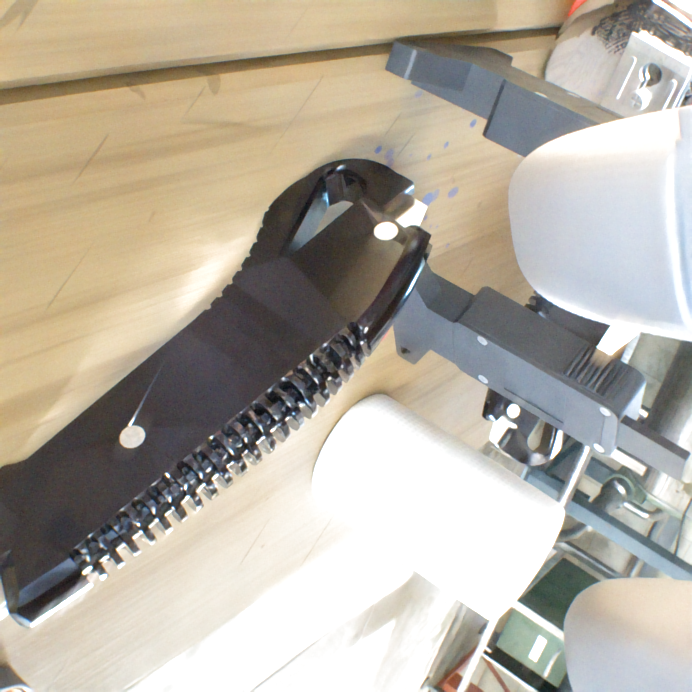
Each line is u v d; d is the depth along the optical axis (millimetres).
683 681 122
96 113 211
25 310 222
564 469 4676
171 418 243
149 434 241
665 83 339
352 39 269
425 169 335
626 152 111
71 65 199
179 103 229
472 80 292
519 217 128
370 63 284
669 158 106
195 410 244
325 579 3059
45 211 213
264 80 251
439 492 356
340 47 272
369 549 3234
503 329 337
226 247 270
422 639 4282
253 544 368
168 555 323
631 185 109
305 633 3148
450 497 354
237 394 245
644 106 344
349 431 370
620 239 112
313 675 3402
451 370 439
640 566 4826
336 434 371
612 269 114
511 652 4417
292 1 243
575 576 4590
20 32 186
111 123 216
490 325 338
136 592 318
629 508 4533
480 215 387
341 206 305
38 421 243
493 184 383
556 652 4247
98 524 230
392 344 380
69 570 226
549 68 364
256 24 236
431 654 4532
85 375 249
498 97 288
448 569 353
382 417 373
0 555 228
